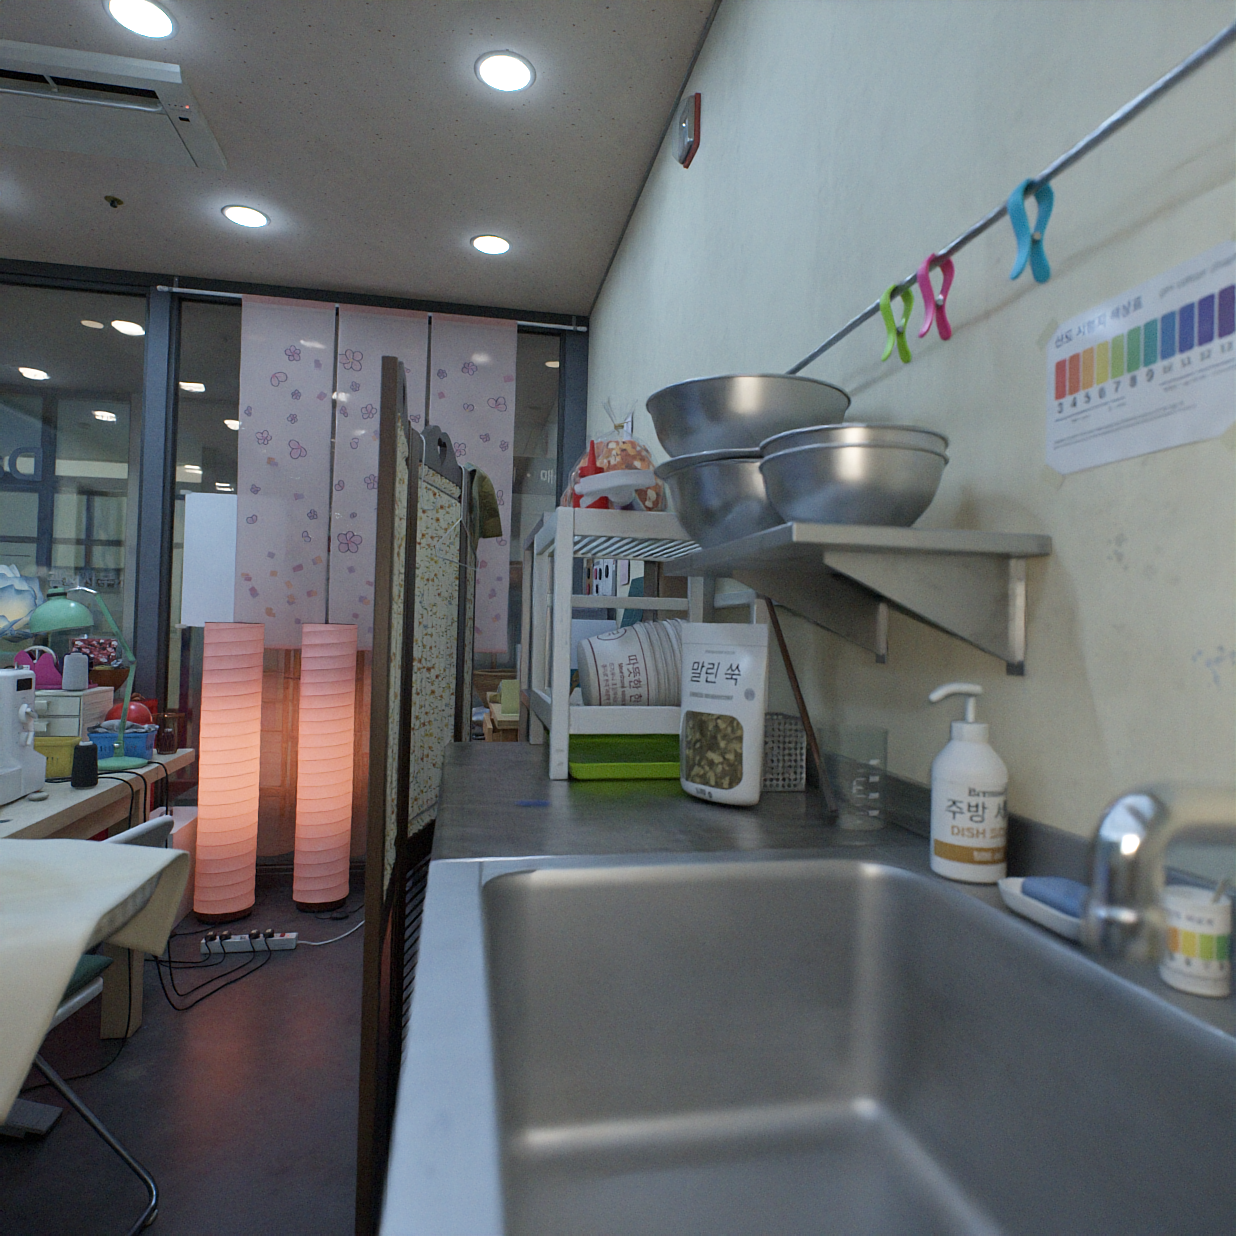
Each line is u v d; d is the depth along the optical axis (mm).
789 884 839
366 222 3013
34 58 2131
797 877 842
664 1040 806
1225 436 608
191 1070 2086
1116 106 722
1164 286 665
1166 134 669
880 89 1144
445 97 2290
